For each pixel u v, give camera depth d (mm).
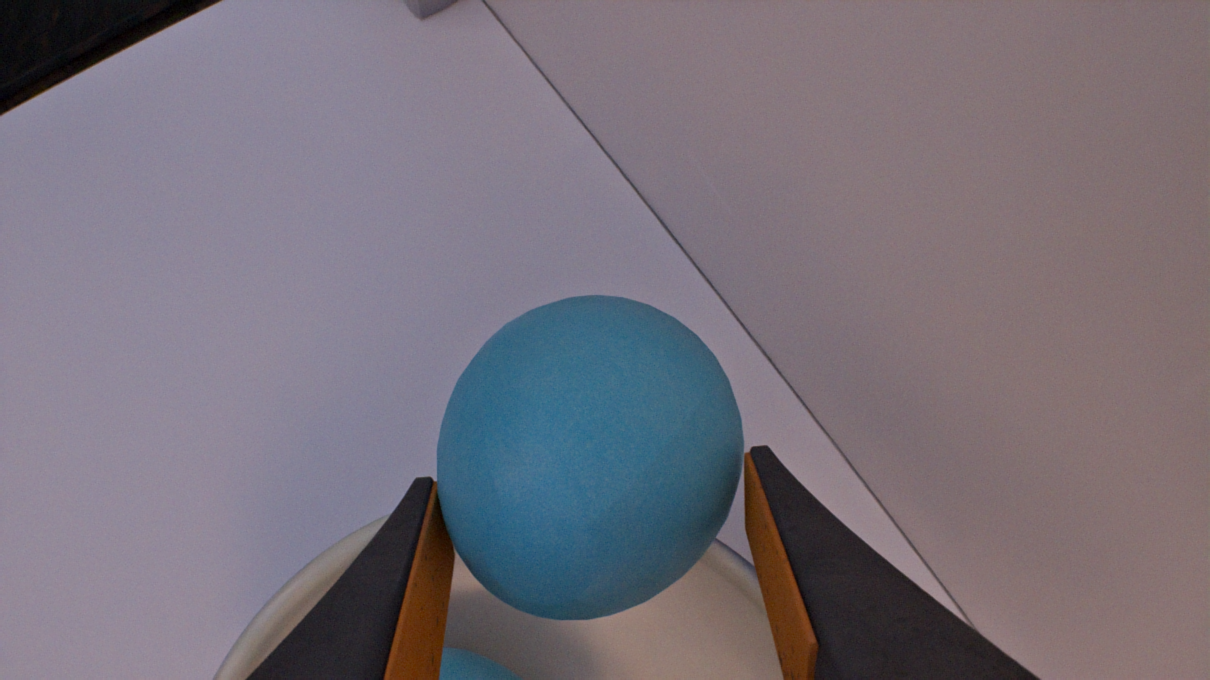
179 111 343
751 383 306
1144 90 129
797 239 249
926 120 177
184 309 311
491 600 256
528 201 330
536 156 338
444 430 166
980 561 253
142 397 299
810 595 129
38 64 1248
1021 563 233
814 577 132
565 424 146
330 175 333
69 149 336
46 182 330
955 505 249
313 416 298
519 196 331
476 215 328
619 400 151
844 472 295
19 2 1151
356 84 349
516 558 143
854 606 124
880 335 238
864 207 213
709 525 162
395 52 355
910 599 124
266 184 331
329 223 325
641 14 257
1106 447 180
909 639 117
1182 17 117
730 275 301
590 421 147
